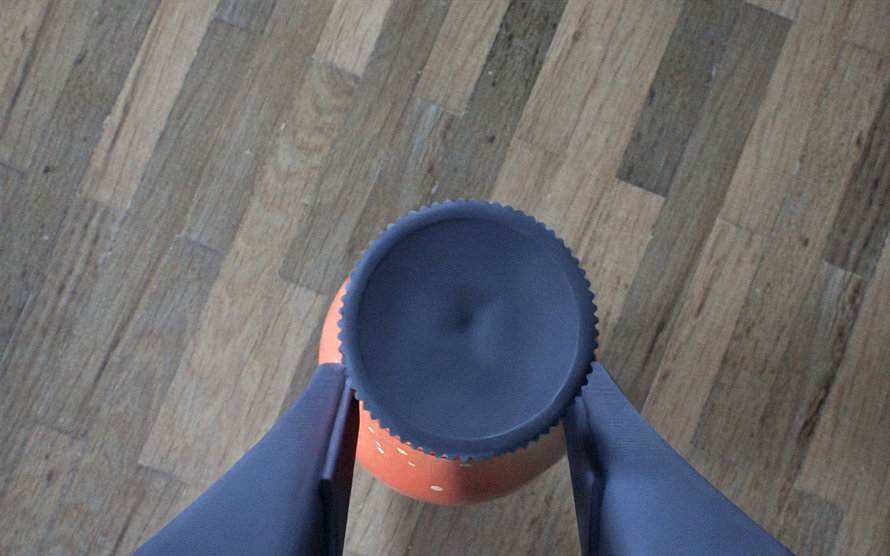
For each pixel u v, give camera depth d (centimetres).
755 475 31.8
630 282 32.3
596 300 32.3
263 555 10.4
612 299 32.3
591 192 32.6
